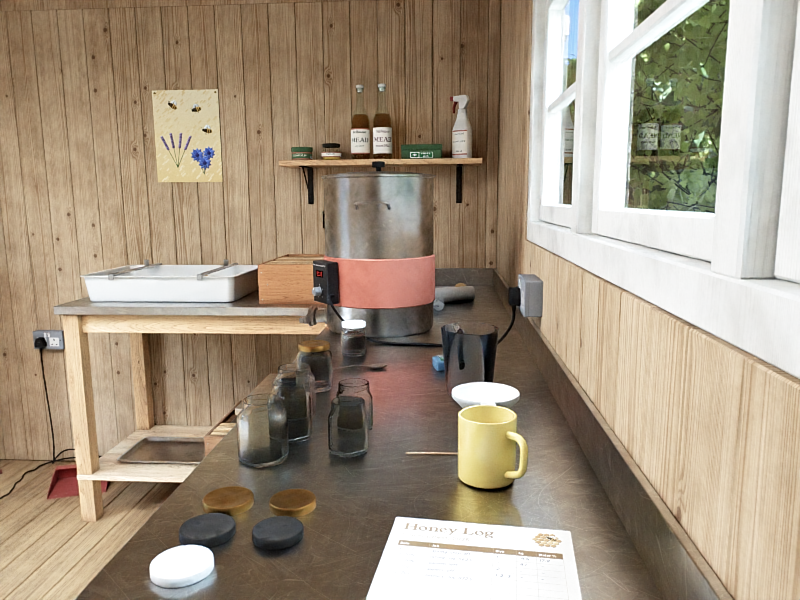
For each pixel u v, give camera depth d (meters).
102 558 2.315
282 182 2.880
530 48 1.773
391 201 1.765
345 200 1.785
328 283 1.812
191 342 3.035
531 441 1.048
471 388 1.150
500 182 2.687
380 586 0.659
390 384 1.374
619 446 0.816
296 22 2.762
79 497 2.792
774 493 0.449
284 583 0.666
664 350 0.675
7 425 3.174
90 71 2.860
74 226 2.982
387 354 1.637
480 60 2.734
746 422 0.491
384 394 1.304
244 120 2.847
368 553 0.721
